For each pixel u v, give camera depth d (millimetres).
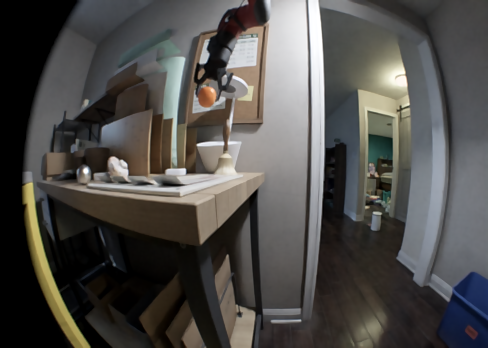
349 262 1539
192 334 269
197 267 156
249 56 689
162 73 391
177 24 626
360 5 686
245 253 794
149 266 772
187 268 155
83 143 312
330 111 4194
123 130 334
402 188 2695
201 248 167
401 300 861
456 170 769
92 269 482
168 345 252
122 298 390
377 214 2303
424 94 1035
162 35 320
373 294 1014
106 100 432
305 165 769
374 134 6266
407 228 1374
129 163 348
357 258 1601
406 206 2547
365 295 1023
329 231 2434
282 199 778
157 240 157
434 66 741
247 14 331
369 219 2945
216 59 384
